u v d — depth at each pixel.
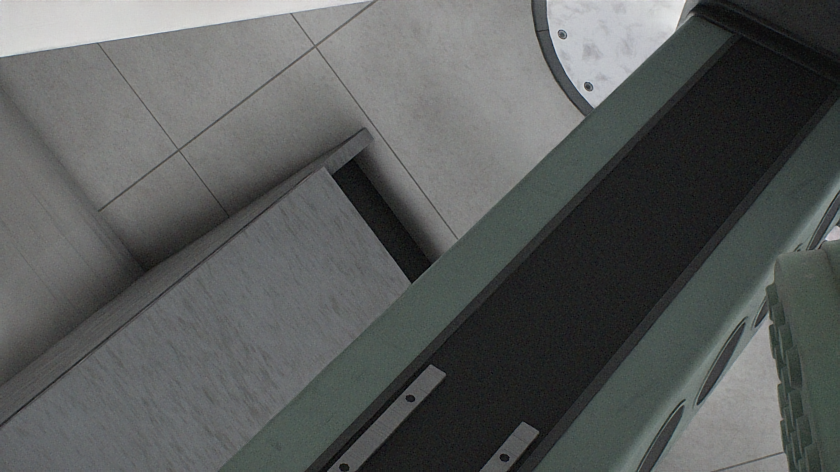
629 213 0.956
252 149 1.932
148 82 1.979
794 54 1.105
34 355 2.067
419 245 1.850
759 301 0.970
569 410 0.831
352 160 1.833
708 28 1.116
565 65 1.244
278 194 1.741
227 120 1.930
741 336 0.973
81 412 1.441
